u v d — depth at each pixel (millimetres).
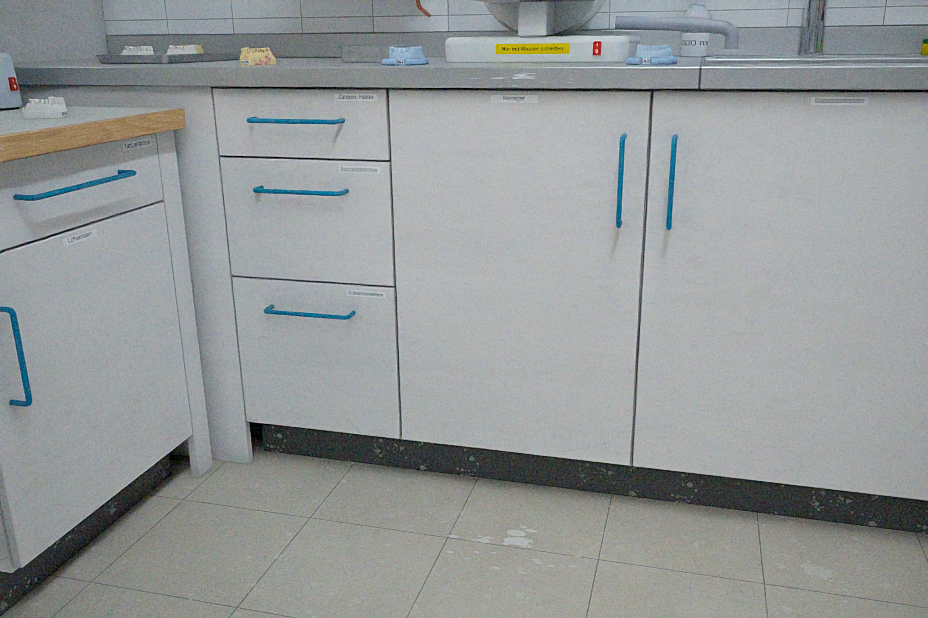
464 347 1764
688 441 1697
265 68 1670
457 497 1851
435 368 1797
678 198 1558
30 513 1445
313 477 1942
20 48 2102
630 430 1723
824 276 1532
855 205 1483
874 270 1507
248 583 1572
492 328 1734
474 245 1690
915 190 1451
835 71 1409
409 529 1735
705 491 1796
